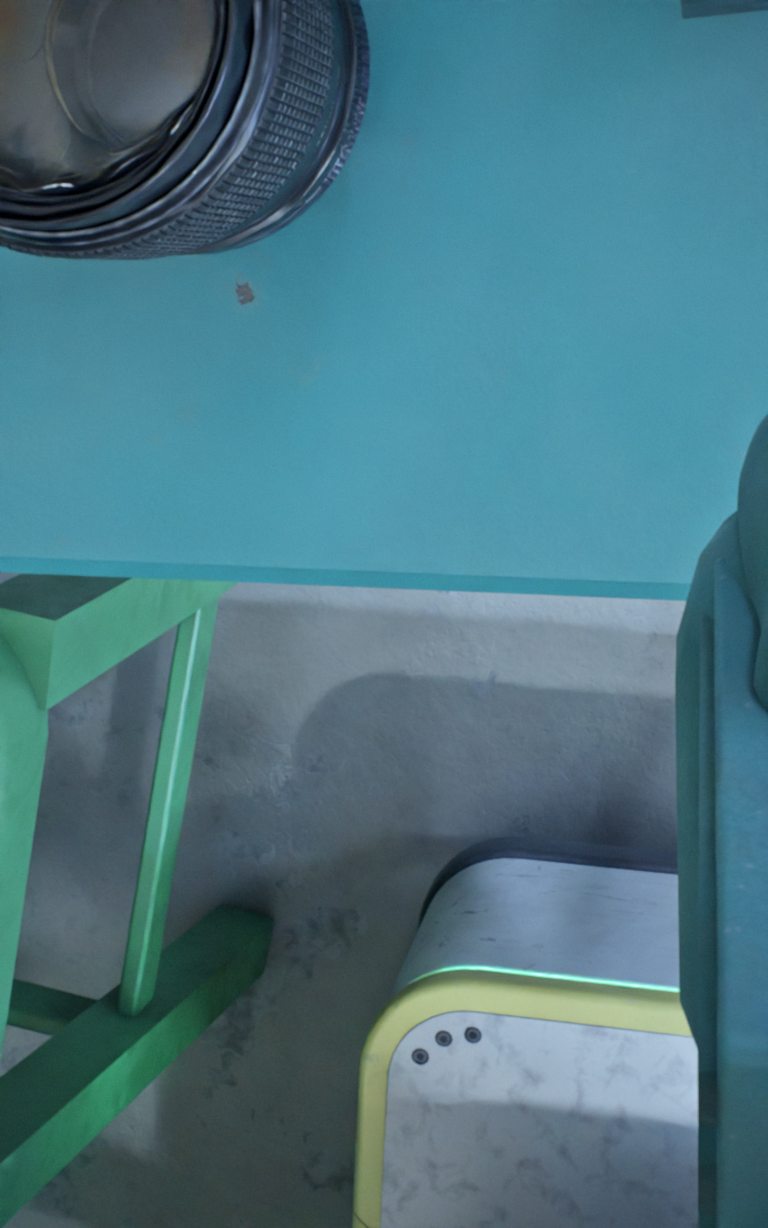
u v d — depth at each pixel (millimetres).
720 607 84
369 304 318
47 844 1150
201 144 229
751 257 304
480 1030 815
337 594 1079
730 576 86
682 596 321
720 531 91
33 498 338
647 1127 809
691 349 309
